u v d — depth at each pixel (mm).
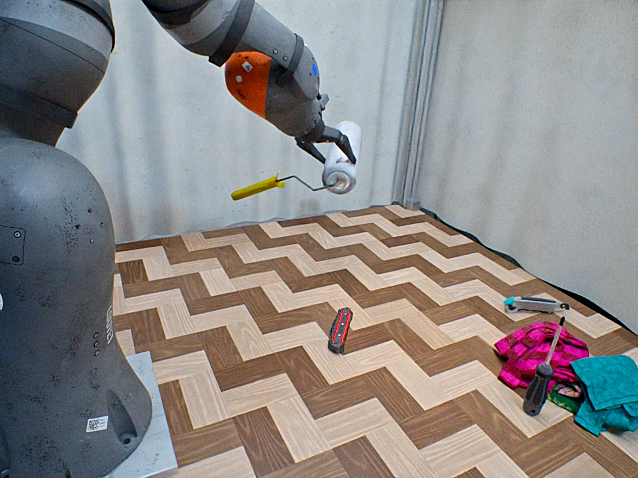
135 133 1198
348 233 1434
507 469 675
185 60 1182
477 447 710
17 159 463
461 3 1371
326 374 842
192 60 1188
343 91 1430
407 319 1022
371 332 969
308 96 803
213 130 1281
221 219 1402
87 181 509
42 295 482
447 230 1508
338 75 1396
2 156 459
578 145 1085
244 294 1073
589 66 1034
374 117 1511
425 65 1464
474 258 1328
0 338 511
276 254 1271
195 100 1232
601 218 1082
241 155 1368
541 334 848
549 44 1127
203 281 1114
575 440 732
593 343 980
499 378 856
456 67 1437
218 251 1265
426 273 1226
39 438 555
